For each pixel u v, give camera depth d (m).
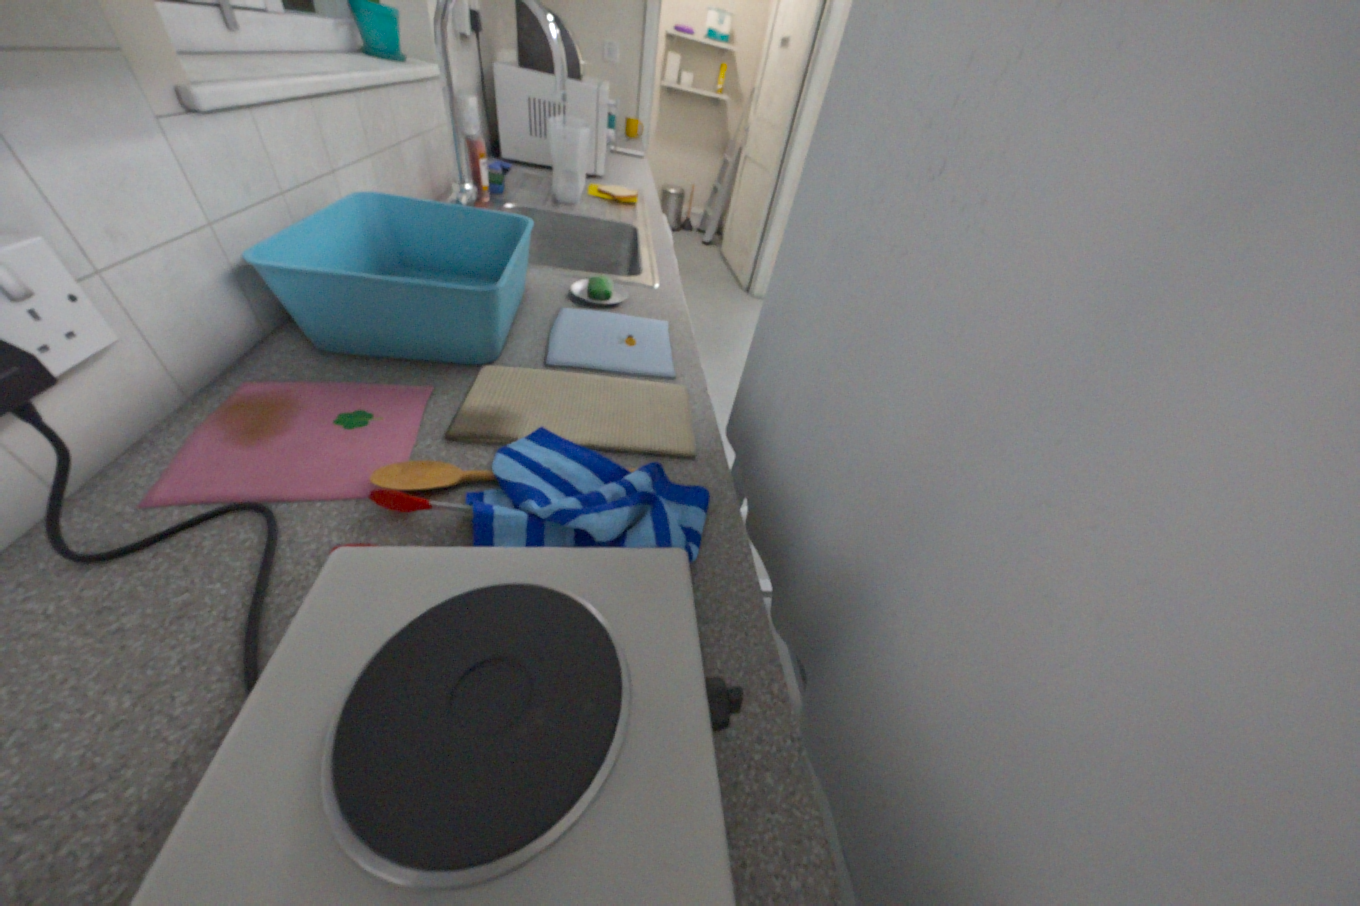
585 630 0.292
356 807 0.209
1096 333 0.234
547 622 0.292
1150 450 0.194
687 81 3.840
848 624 0.455
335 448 0.473
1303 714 0.155
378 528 0.413
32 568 0.335
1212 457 0.176
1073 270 0.246
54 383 0.320
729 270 3.956
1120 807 0.207
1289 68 0.172
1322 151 0.154
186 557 0.362
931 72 0.346
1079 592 0.224
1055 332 0.257
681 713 0.275
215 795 0.210
